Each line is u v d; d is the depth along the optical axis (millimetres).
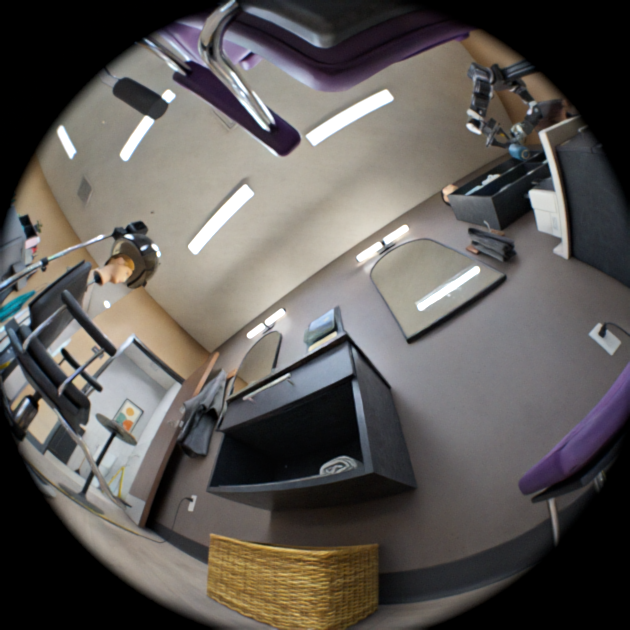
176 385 3749
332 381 543
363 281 1647
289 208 2324
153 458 1311
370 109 1630
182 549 562
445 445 484
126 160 1708
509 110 1266
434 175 2046
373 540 373
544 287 541
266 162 2017
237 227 2421
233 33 66
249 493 431
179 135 1695
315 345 1331
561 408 294
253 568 223
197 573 303
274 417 617
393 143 1879
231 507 721
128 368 3550
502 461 336
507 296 663
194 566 369
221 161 1963
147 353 2425
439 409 583
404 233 1840
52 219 1593
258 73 1365
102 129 1295
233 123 1704
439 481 414
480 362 589
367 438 373
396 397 733
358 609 144
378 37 70
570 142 217
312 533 475
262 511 636
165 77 1138
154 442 1641
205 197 2185
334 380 541
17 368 1029
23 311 997
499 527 215
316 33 54
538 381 395
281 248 2586
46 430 715
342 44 76
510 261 753
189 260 2615
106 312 2024
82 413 439
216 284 2824
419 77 1335
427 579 205
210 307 3020
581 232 369
